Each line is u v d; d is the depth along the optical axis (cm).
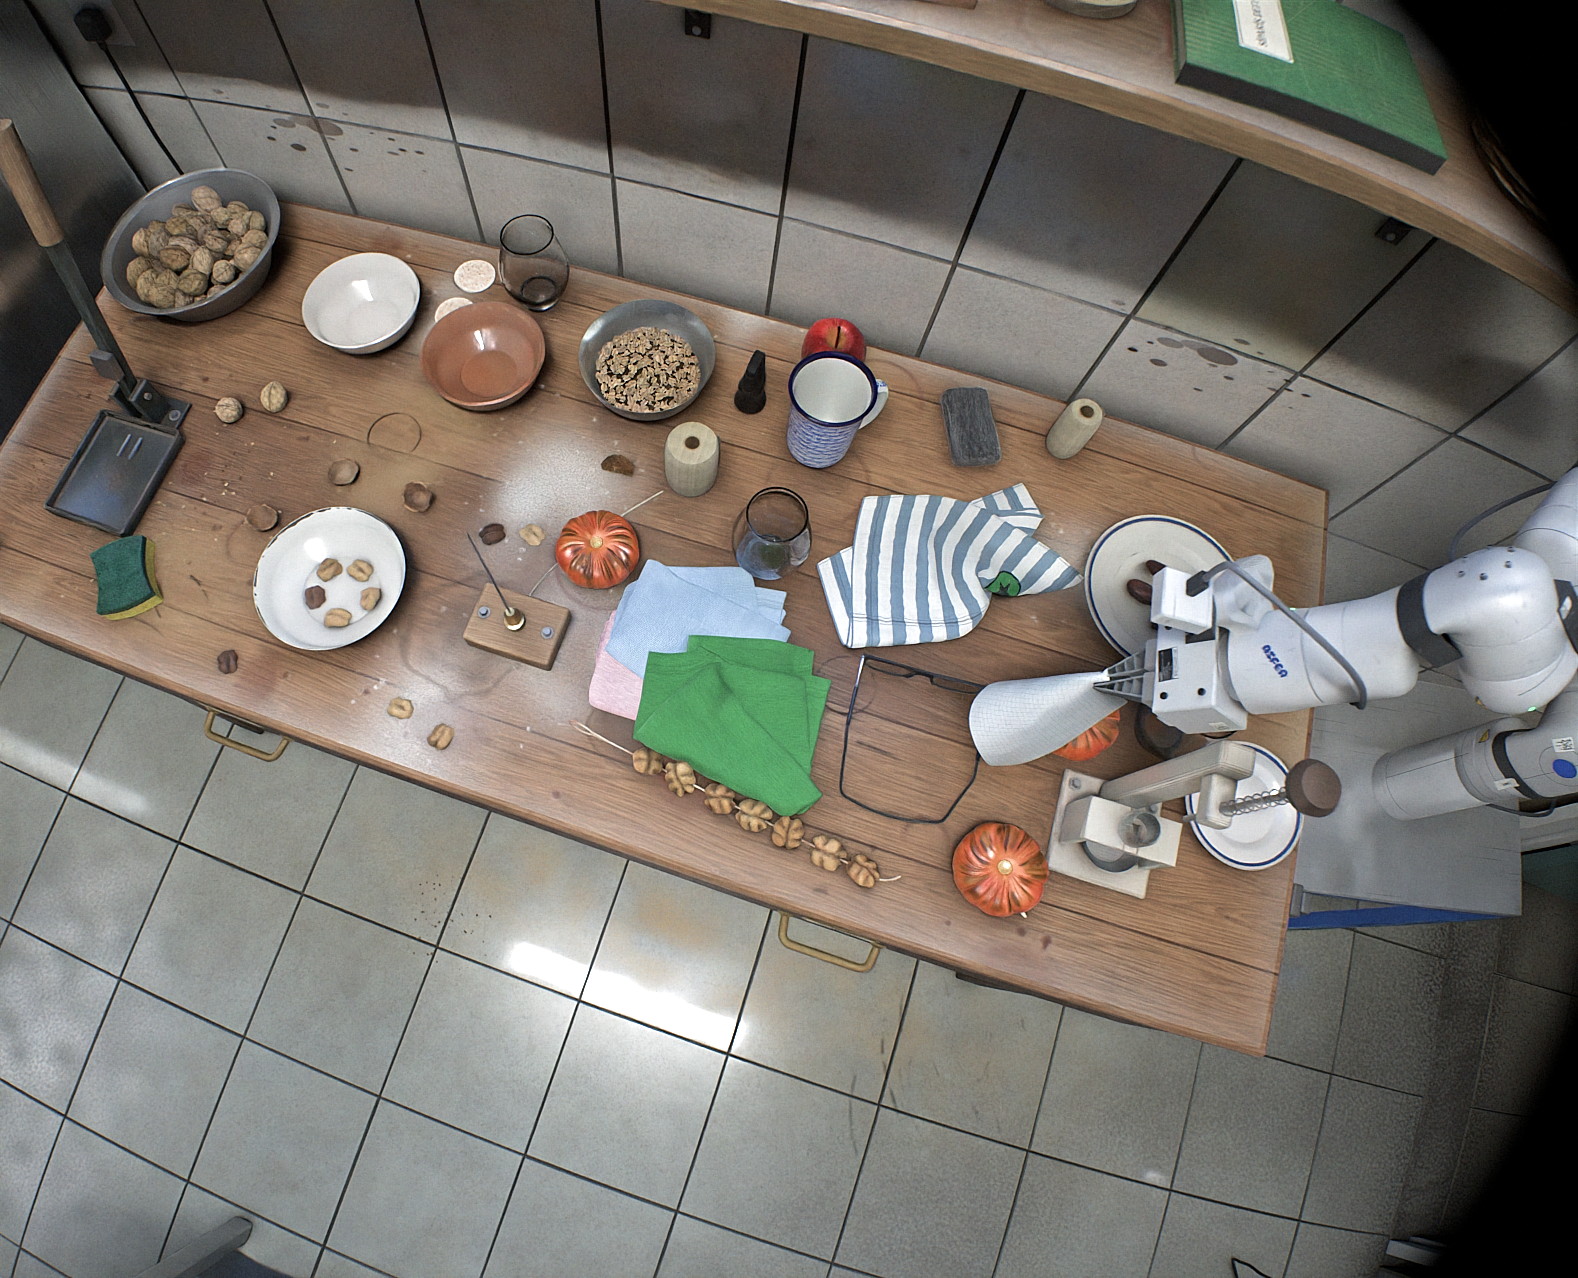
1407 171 46.4
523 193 101.9
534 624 91.5
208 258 103.5
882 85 73.8
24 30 89.2
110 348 92.1
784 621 94.2
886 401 102.7
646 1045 158.8
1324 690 53.9
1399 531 101.8
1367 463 93.7
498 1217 149.5
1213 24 47.7
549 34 79.5
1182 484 98.9
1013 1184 149.8
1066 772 87.9
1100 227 79.6
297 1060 158.7
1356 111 45.5
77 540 98.6
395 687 92.4
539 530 96.9
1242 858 84.4
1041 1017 159.0
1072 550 96.4
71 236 109.9
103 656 94.0
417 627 94.5
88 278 115.5
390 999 161.7
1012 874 80.8
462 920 166.2
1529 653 43.1
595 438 101.6
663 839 87.1
